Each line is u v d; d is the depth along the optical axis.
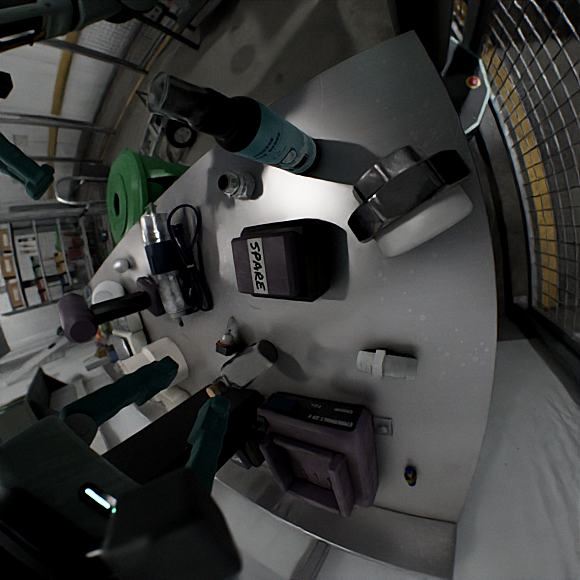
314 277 0.177
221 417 0.147
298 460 0.237
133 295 0.384
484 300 0.137
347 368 0.221
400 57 0.119
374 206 0.099
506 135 0.491
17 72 1.261
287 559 0.202
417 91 0.123
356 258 0.189
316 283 0.178
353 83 0.146
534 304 0.561
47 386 0.920
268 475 0.366
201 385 0.436
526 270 0.652
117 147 2.479
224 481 0.361
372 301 0.190
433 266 0.154
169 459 0.190
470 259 0.137
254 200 0.234
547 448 0.213
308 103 0.172
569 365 0.327
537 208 0.576
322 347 0.232
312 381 0.252
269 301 0.257
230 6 0.999
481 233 0.129
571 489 0.126
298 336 0.246
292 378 0.270
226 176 0.203
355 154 0.165
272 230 0.182
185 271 0.347
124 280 0.573
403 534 0.188
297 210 0.208
